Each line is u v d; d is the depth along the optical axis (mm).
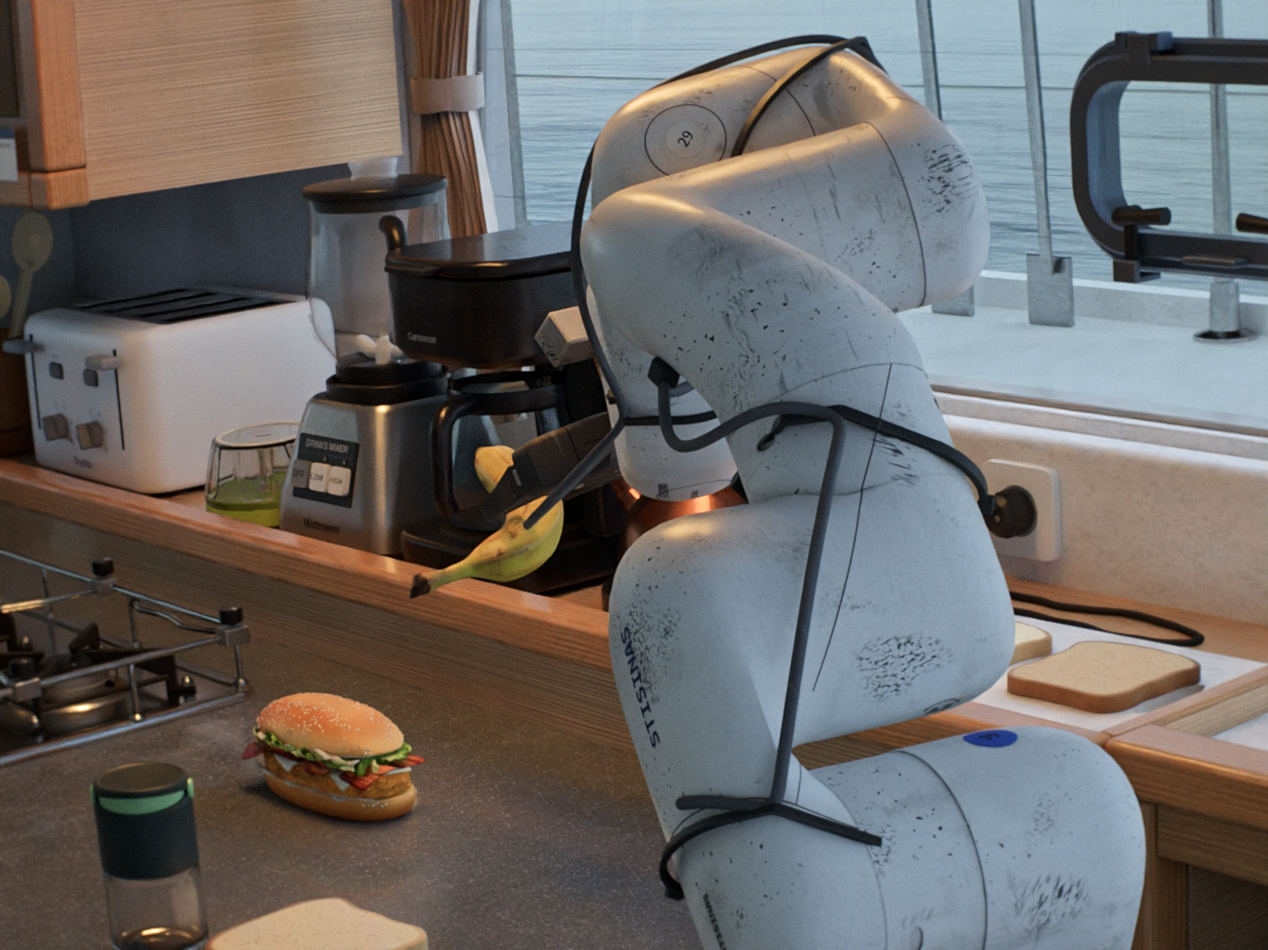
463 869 1718
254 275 2962
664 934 1590
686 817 979
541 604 1999
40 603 2244
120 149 2470
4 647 2285
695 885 981
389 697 2105
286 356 2702
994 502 1078
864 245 1136
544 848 1749
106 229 3198
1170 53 1998
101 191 2462
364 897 1677
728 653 968
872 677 1004
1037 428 2146
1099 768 1003
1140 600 2062
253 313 2681
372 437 2317
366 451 2317
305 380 2720
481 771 1912
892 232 1137
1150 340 3238
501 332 2127
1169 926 1625
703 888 974
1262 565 1965
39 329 2742
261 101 2566
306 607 2234
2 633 2266
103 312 2742
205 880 1719
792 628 984
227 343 2655
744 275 1068
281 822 1825
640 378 1389
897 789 971
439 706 2074
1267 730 1686
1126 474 2050
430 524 2278
